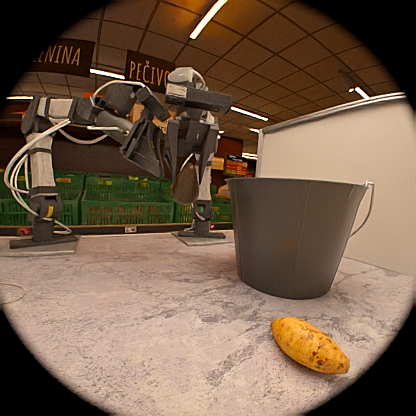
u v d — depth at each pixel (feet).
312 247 1.153
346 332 0.911
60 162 5.766
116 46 8.751
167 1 6.061
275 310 1.130
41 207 1.715
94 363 0.660
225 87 12.709
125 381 0.606
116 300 1.119
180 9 6.511
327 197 1.071
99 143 6.260
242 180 1.283
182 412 0.513
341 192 1.064
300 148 2.833
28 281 1.169
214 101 1.167
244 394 0.592
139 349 0.770
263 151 3.511
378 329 0.900
